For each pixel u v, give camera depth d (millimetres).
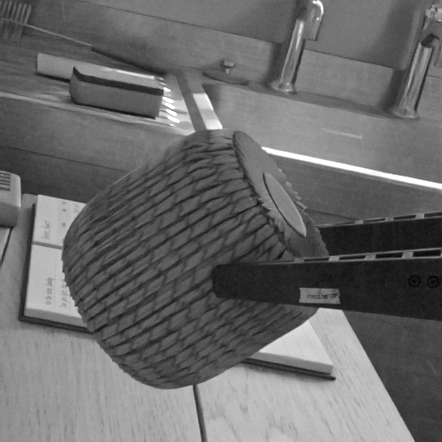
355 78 1726
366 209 1202
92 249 386
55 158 1199
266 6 1709
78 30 1714
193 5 1712
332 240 427
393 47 1724
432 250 342
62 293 815
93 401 676
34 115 1178
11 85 1293
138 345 384
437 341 1257
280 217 377
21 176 1207
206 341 381
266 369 784
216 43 1714
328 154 1679
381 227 420
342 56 1721
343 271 341
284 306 376
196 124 1293
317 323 903
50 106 1179
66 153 1191
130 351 390
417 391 1279
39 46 1663
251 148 393
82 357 737
